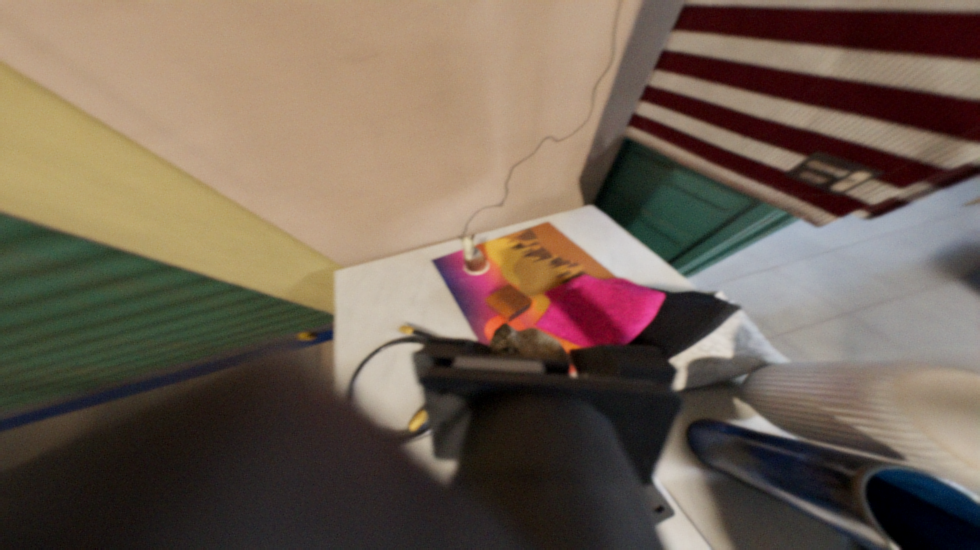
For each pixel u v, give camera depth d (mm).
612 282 475
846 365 237
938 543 167
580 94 423
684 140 266
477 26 305
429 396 94
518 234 607
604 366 116
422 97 360
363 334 483
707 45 214
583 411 79
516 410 77
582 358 156
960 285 1089
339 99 335
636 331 364
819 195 194
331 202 486
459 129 421
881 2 137
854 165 171
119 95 275
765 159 212
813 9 158
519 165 533
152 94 281
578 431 69
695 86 236
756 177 224
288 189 435
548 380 85
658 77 262
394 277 569
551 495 50
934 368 202
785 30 172
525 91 393
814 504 186
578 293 453
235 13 245
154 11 232
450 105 381
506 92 386
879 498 200
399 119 379
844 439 222
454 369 94
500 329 209
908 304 1064
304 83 309
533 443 64
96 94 269
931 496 174
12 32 221
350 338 481
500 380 86
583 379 85
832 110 169
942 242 1232
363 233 595
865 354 965
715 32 206
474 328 460
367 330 488
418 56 316
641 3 329
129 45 246
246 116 324
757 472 229
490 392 89
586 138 516
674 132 273
